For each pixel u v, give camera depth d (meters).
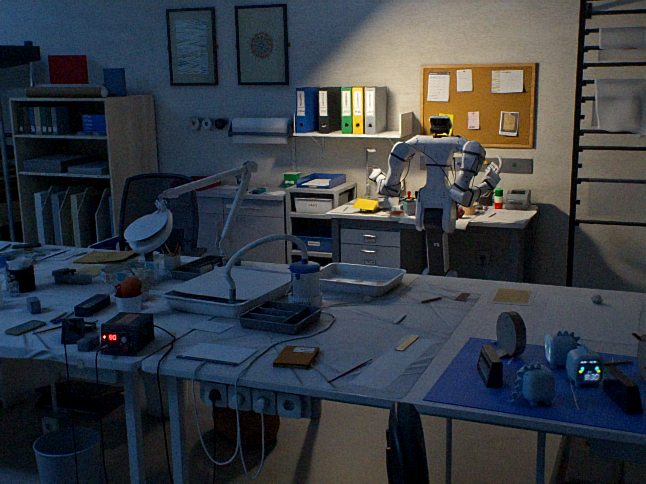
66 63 6.538
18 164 6.445
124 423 4.090
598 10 5.212
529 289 3.595
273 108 6.201
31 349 2.980
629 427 2.254
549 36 5.354
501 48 5.483
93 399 4.113
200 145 6.507
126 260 4.232
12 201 6.837
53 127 6.275
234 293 3.266
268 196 5.902
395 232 5.338
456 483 3.454
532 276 5.728
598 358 2.505
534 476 3.501
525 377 2.390
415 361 2.772
